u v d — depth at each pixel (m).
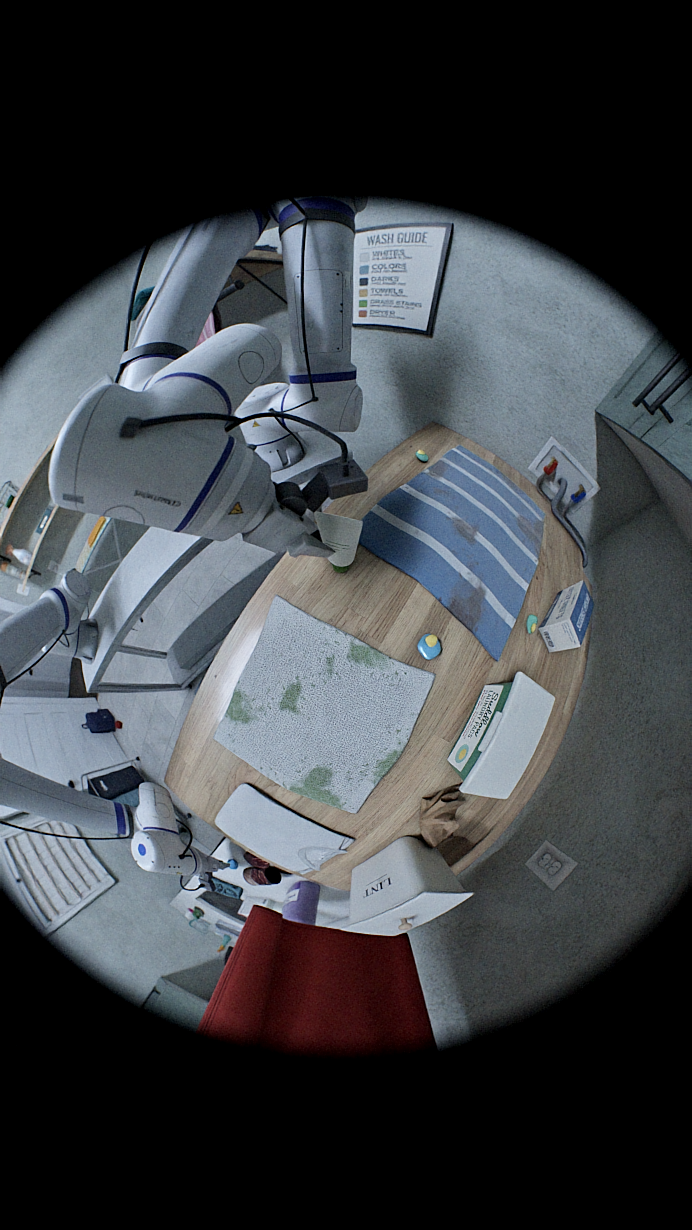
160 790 0.273
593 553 0.406
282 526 0.207
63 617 0.203
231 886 0.270
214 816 0.297
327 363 0.184
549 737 0.324
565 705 0.337
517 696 0.238
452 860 0.265
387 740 0.338
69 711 0.670
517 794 0.299
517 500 0.442
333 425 0.363
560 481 0.349
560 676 0.352
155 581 0.472
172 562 0.481
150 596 0.493
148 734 1.231
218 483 0.115
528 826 0.219
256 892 0.287
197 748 0.332
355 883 0.211
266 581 0.392
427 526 0.410
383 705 0.350
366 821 0.308
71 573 0.243
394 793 0.321
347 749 0.336
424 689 0.352
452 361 0.208
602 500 0.239
